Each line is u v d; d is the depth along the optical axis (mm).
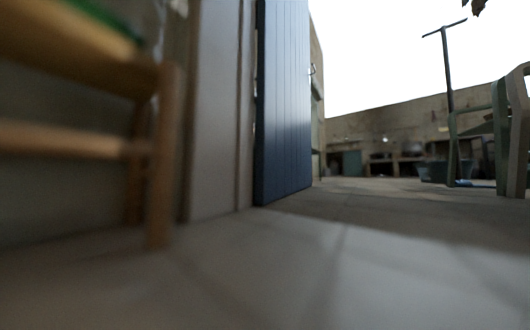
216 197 352
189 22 370
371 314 109
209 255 187
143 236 244
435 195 714
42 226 231
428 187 1134
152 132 358
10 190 211
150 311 111
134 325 101
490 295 127
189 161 317
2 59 192
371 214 378
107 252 193
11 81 215
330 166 4344
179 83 233
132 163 296
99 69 210
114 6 310
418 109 3500
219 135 367
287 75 700
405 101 3652
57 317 106
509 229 278
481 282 142
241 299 122
